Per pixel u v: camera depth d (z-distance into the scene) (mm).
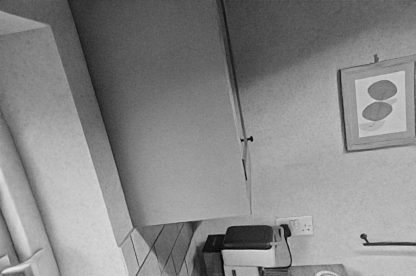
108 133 650
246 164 766
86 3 585
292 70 973
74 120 567
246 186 633
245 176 639
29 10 487
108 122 644
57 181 610
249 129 1048
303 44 947
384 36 905
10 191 576
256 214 1129
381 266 1096
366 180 1025
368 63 930
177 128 620
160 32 575
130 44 591
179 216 674
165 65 590
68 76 553
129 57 598
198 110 602
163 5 561
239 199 638
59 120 572
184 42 572
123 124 639
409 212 1029
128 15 577
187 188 652
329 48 938
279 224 1114
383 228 1058
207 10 550
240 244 976
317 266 1129
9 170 580
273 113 1019
